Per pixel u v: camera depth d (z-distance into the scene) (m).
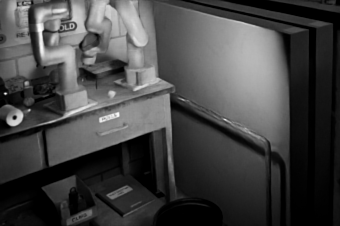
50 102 2.297
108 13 2.886
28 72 2.667
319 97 2.147
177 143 3.065
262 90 2.330
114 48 2.968
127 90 2.450
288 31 2.007
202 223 2.586
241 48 2.400
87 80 2.613
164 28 2.946
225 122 2.382
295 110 2.067
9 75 2.608
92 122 2.250
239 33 2.392
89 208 2.641
